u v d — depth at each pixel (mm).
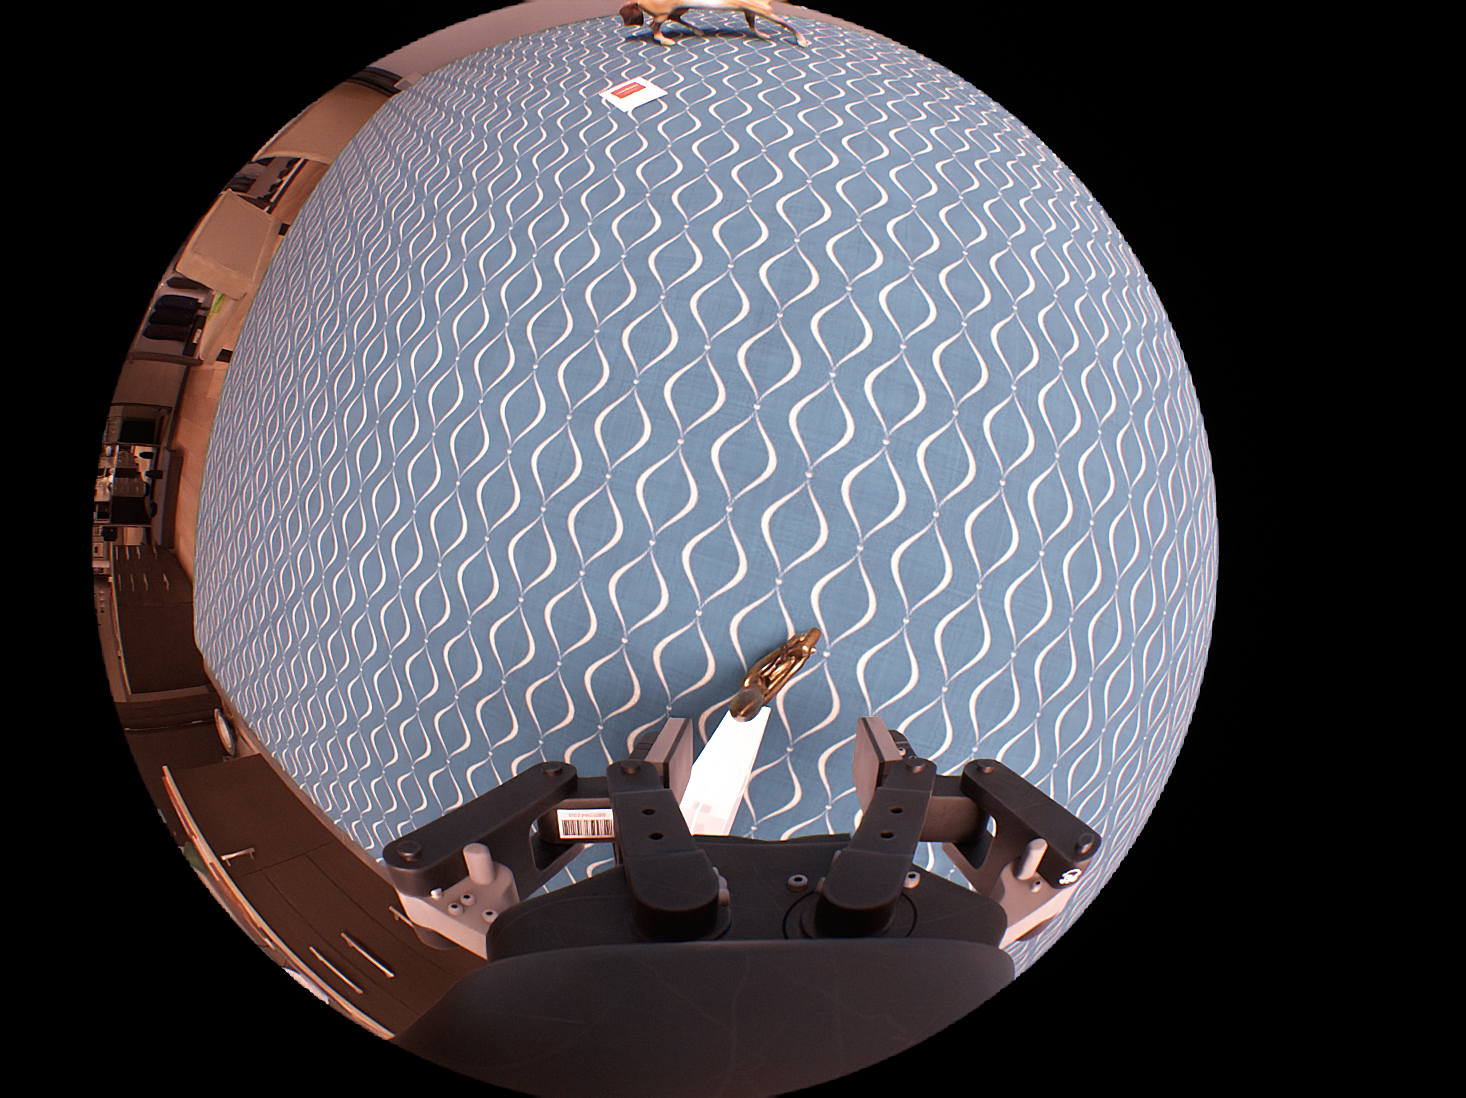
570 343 306
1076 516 208
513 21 288
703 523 279
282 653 420
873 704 249
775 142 260
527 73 340
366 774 376
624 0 246
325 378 395
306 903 709
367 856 394
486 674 325
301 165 1944
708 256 278
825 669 258
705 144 276
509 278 324
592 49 314
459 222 345
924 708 239
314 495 393
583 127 309
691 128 280
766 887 67
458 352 336
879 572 250
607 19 312
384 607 358
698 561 280
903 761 105
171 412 2110
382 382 363
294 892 718
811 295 259
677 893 57
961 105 193
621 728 294
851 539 254
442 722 340
